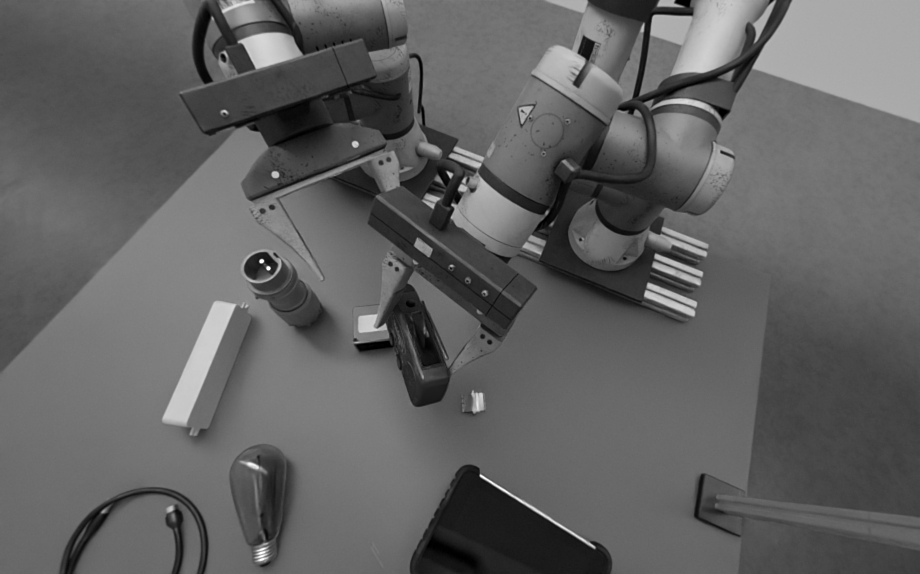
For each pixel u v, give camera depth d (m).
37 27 1.942
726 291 0.699
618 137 0.325
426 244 0.260
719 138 1.994
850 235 1.802
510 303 0.249
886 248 1.787
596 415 0.592
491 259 0.268
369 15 0.386
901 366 1.551
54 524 0.487
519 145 0.265
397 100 0.572
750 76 2.216
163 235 0.658
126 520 0.495
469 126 1.895
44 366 0.561
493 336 0.336
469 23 2.215
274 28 0.300
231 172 0.721
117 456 0.522
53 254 1.470
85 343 0.578
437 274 0.267
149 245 0.649
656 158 0.324
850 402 1.474
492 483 0.513
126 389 0.557
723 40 0.330
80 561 0.474
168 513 0.490
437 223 0.263
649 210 0.531
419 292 0.652
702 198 0.329
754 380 0.635
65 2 2.031
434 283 0.335
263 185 0.316
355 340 0.573
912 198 1.927
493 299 0.254
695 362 0.639
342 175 0.693
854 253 1.762
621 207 0.544
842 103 2.181
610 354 0.634
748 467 0.579
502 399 0.591
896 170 1.998
